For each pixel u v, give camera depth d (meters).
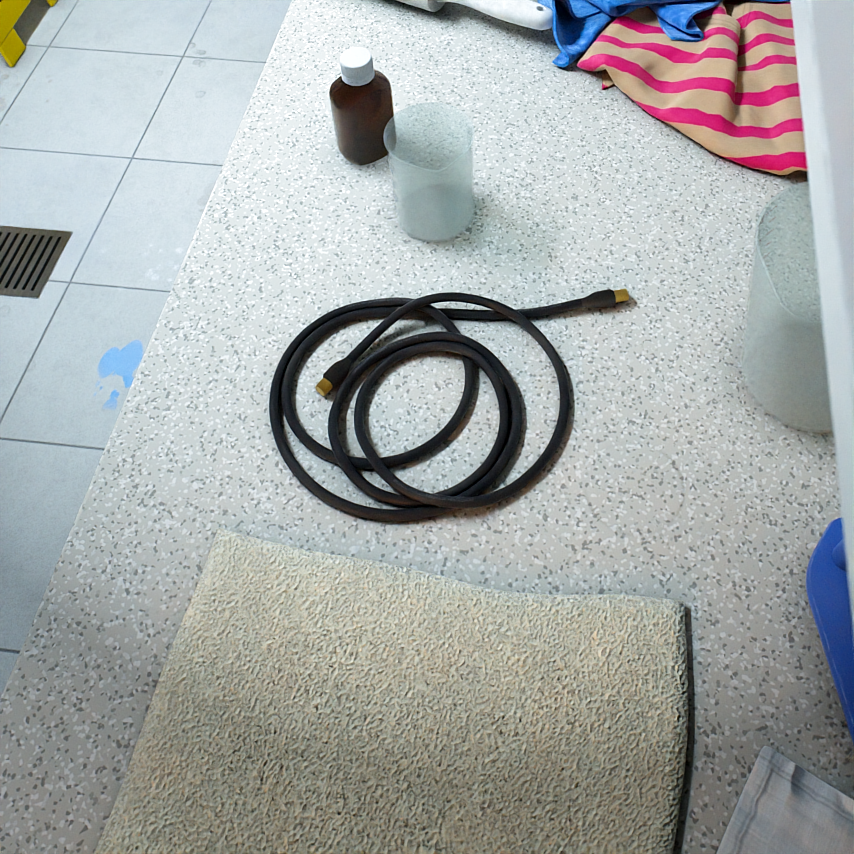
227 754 0.639
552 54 1.083
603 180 0.963
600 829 0.610
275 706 0.657
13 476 1.743
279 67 1.072
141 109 2.338
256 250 0.910
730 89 1.005
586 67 1.052
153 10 2.577
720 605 0.702
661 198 0.948
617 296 0.863
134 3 2.596
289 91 1.047
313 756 0.638
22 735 0.651
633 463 0.772
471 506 0.741
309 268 0.896
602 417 0.798
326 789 0.626
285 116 1.023
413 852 0.604
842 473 0.259
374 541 0.733
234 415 0.801
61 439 1.788
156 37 2.507
